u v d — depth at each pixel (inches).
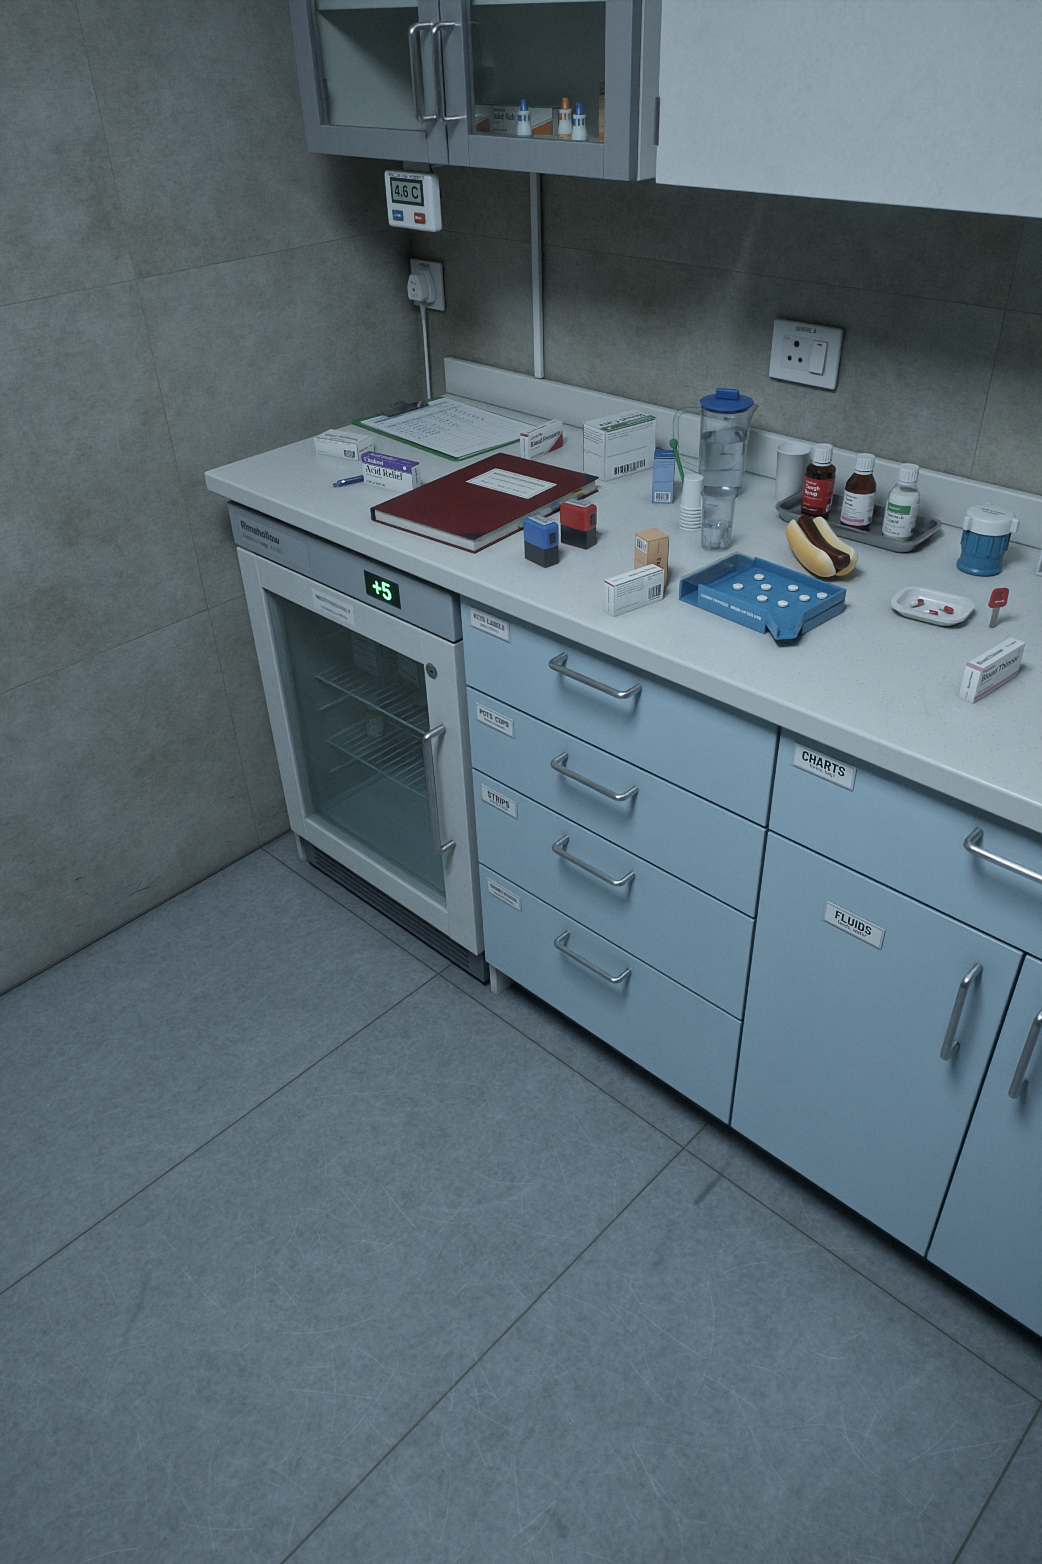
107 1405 60.00
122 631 80.76
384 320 86.85
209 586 84.68
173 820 90.95
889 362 63.56
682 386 74.17
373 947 88.27
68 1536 54.91
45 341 68.96
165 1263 66.67
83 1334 63.26
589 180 72.09
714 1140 72.51
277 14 71.52
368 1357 61.66
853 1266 65.11
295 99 74.61
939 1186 57.56
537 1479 56.33
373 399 89.06
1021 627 54.30
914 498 61.06
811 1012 58.48
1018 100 42.50
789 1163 65.81
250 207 75.27
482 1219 68.38
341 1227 68.24
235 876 96.00
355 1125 74.39
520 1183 70.36
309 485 73.34
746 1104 66.18
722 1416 58.52
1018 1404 58.54
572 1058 78.45
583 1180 70.39
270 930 90.28
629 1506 55.20
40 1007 84.12
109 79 65.81
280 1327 63.22
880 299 62.31
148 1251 67.35
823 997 57.31
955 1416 58.15
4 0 60.46
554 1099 75.60
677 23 50.46
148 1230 68.50
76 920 87.79
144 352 73.83
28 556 73.50
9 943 84.11
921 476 64.41
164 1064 79.20
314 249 80.01
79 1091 77.47
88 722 81.64
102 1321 63.85
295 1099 76.31
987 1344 61.15
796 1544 53.62
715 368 71.77
